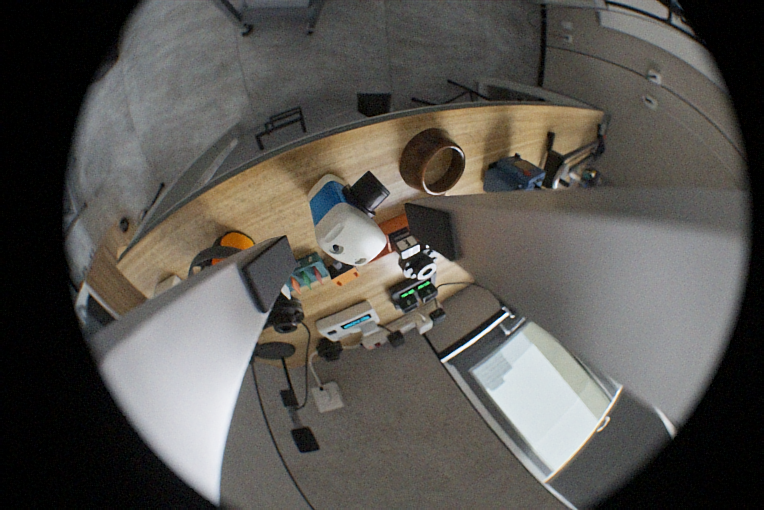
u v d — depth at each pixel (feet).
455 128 0.818
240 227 0.579
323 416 1.191
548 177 1.368
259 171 0.524
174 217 0.382
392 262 1.171
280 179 0.581
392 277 1.273
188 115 1.520
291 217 0.682
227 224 0.541
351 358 1.707
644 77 1.482
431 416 1.229
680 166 1.418
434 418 1.210
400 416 1.245
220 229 0.531
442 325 1.950
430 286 1.452
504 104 0.886
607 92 2.799
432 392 1.419
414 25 2.509
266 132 1.199
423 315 1.789
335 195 0.533
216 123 1.938
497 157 1.086
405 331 1.801
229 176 0.480
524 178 0.916
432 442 1.012
